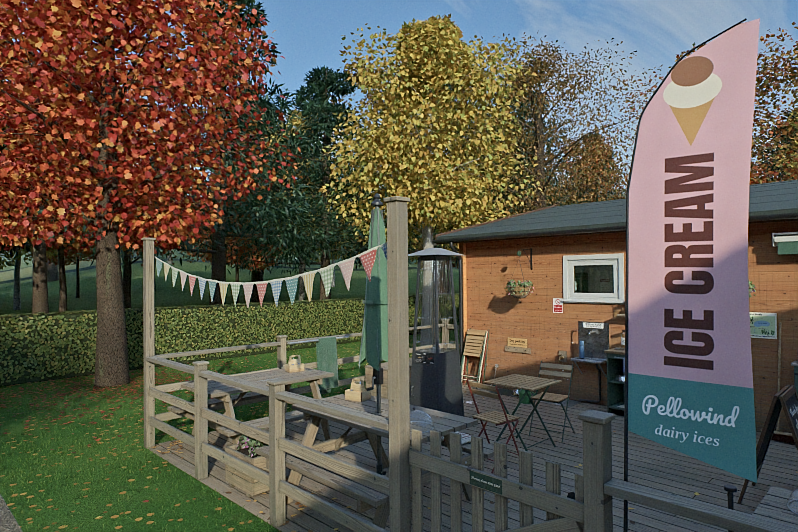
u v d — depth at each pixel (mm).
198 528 3902
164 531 3861
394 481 3006
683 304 2064
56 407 7640
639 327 2168
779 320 6002
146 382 5764
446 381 6258
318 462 3570
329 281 3625
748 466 1916
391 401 3025
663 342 2109
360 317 15090
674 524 3889
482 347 8762
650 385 2137
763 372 6109
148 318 5788
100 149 9178
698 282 2027
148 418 5771
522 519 2511
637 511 4107
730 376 1962
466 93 11191
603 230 7033
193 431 5815
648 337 2146
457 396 6384
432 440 2918
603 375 7451
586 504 2195
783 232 5978
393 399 3013
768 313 6072
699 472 4899
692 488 4536
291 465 3982
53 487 4701
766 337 6086
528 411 7157
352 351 13066
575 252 7754
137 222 8635
